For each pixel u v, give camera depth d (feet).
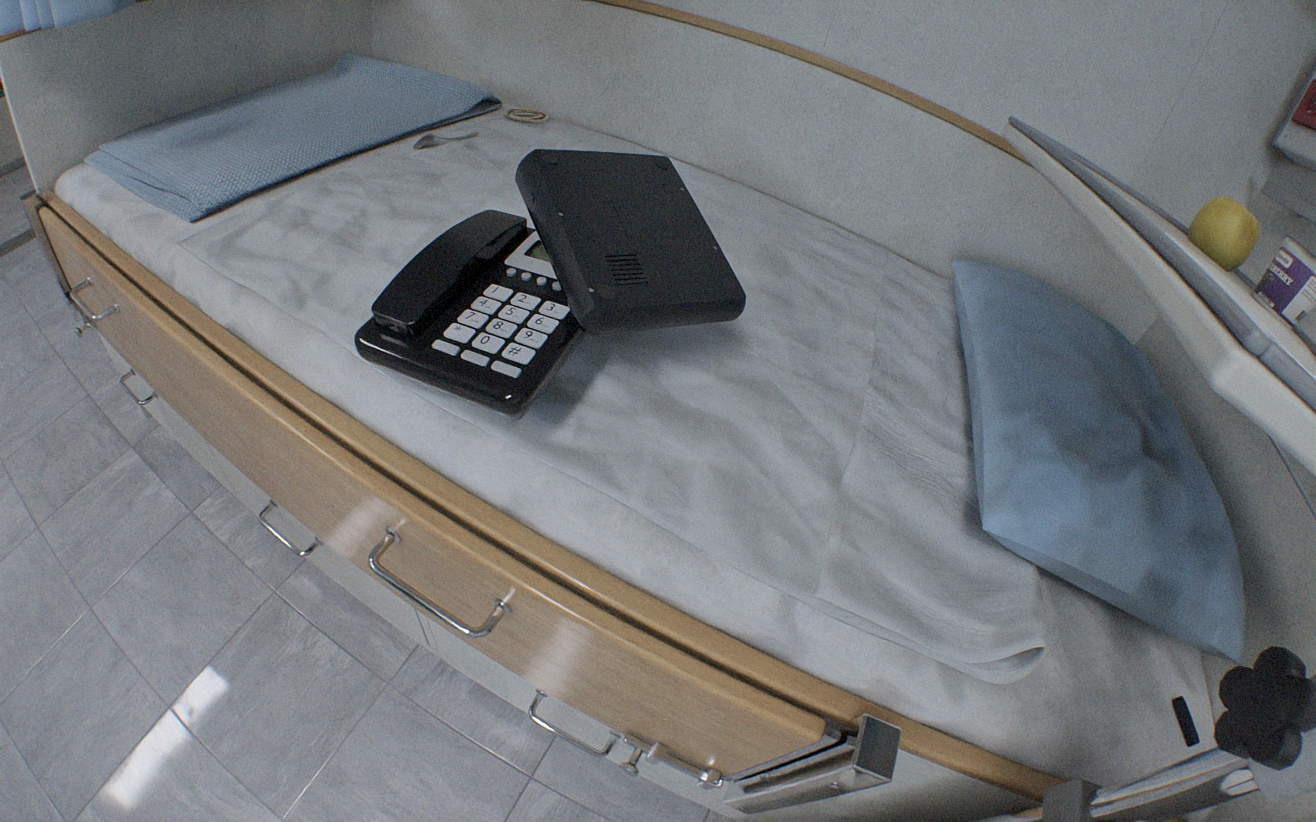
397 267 1.856
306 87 3.084
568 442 1.457
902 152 2.790
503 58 3.452
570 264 1.367
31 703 1.812
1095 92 2.097
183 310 1.591
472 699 2.778
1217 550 1.139
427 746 2.529
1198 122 1.853
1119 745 1.081
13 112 1.570
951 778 1.163
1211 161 1.919
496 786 2.472
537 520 1.371
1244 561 1.375
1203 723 1.142
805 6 2.561
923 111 2.592
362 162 2.443
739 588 1.282
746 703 1.153
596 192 1.509
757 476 1.521
